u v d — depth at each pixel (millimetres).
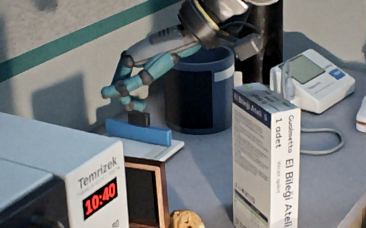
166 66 887
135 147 1317
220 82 1360
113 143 820
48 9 1268
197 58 1456
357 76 1634
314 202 1146
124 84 883
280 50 1582
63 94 1339
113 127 1353
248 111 986
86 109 1403
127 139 1348
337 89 1489
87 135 841
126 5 1456
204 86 1349
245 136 1007
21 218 705
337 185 1191
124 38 1468
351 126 1395
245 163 1022
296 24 1729
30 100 1267
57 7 1287
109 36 1426
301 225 1087
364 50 1664
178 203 1159
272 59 1573
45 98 1299
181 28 896
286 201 984
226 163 1277
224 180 1222
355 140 1340
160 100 1546
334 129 1369
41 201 726
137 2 1486
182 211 1066
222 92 1369
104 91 885
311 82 1480
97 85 1420
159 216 1014
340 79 1521
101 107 1442
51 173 765
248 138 1000
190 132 1386
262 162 975
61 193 751
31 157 795
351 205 1132
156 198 1019
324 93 1464
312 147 1321
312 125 1406
